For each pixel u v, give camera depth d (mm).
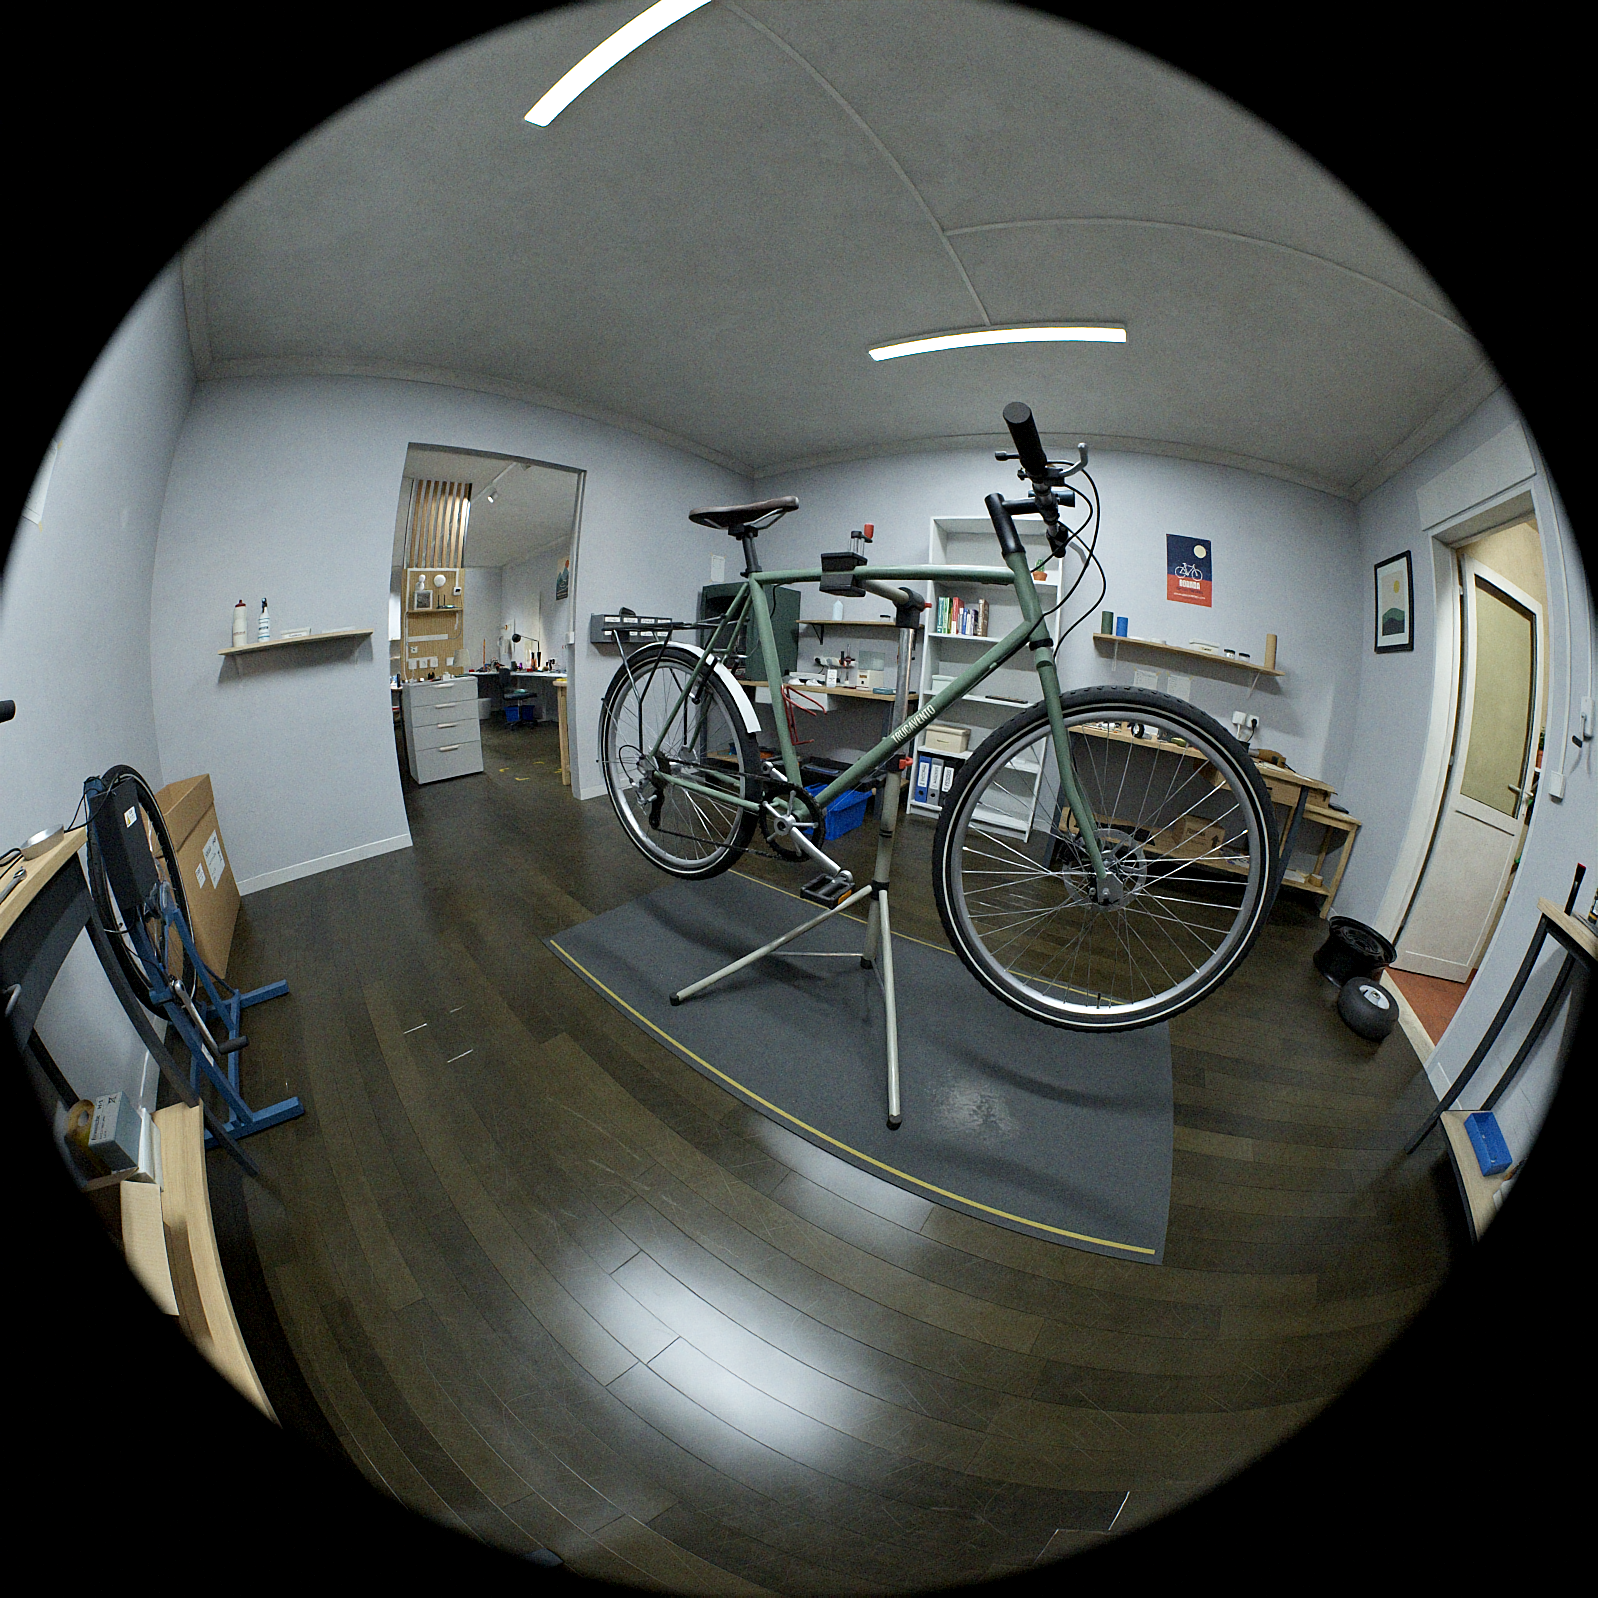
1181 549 1848
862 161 448
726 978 1333
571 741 2791
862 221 732
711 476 3056
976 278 936
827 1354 346
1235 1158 516
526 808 2625
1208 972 555
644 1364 297
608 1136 754
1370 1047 560
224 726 971
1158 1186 539
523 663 6450
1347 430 590
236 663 932
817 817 932
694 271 1014
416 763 2835
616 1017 1119
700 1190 665
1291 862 1735
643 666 1209
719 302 1236
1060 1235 508
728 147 393
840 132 332
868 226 755
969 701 2859
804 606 3426
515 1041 957
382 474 1305
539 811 2594
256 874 1175
